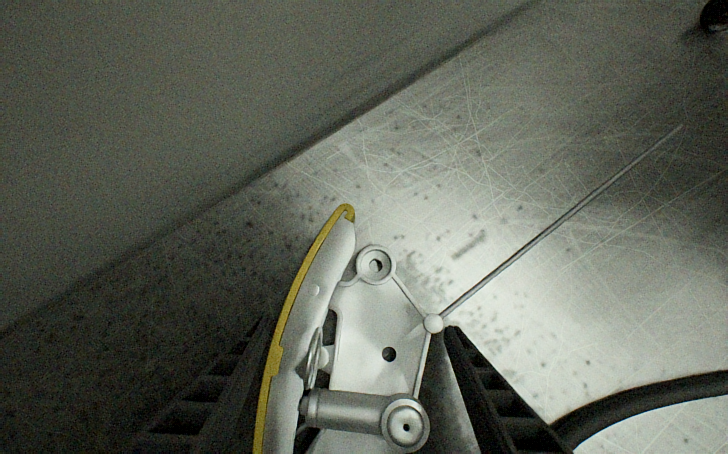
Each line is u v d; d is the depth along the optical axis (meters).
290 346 0.121
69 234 0.138
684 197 0.143
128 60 0.094
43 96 0.089
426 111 0.154
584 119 0.152
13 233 0.121
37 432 0.126
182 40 0.099
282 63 0.130
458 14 0.174
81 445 0.125
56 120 0.096
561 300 0.134
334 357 0.122
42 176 0.109
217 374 0.096
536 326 0.132
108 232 0.152
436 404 0.126
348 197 0.145
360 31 0.141
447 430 0.124
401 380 0.120
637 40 0.162
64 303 0.137
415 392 0.118
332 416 0.112
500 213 0.143
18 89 0.084
